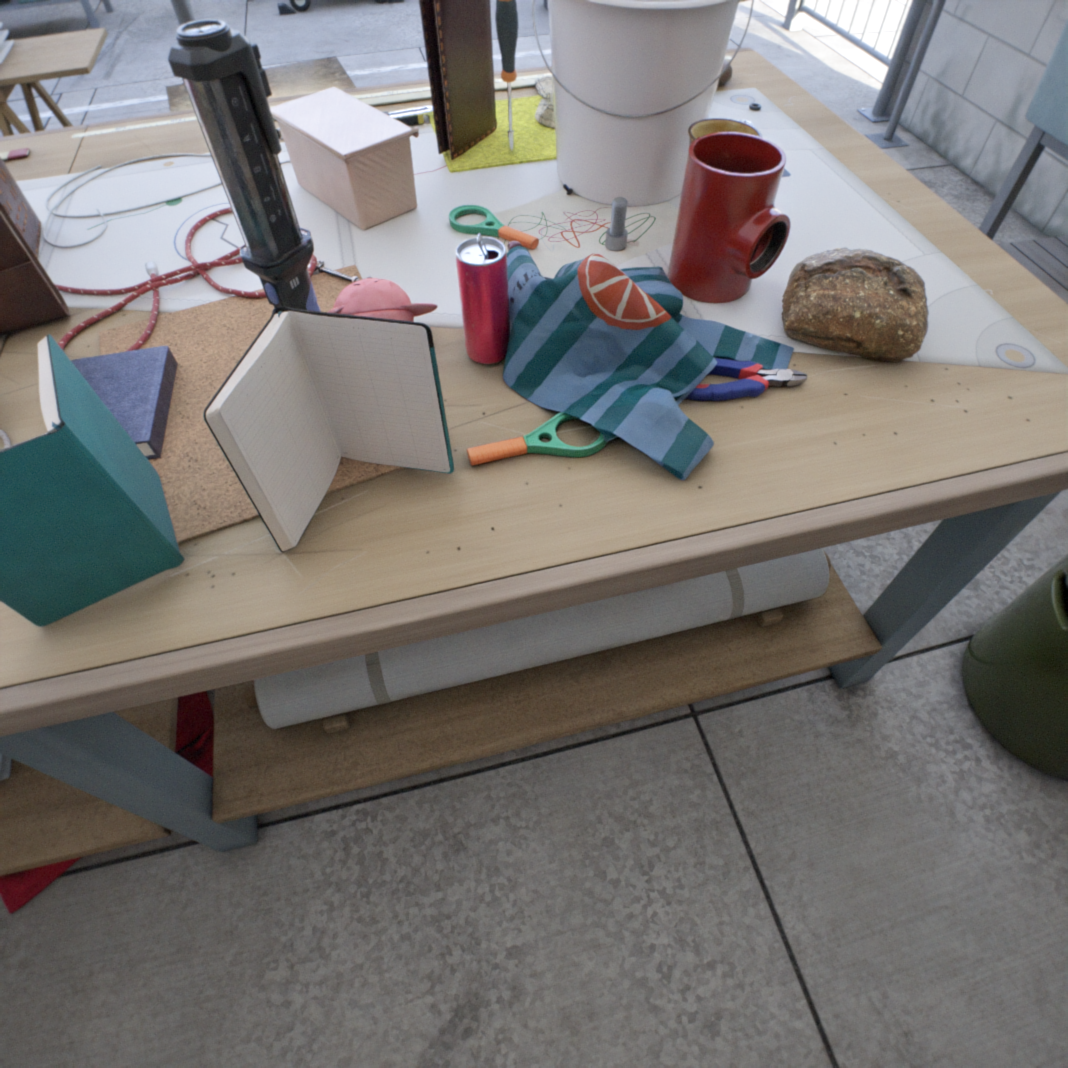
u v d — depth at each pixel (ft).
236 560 1.975
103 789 2.721
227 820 3.381
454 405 2.359
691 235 2.524
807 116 3.781
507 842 3.914
